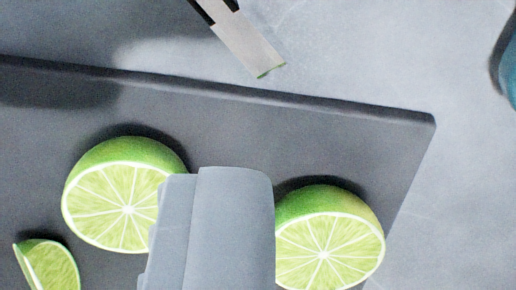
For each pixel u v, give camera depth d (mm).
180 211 81
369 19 302
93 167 292
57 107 311
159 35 302
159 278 71
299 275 334
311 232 318
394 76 319
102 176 295
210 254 74
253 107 316
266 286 73
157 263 73
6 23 295
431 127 326
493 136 342
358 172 340
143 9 295
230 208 80
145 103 312
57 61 306
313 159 334
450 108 331
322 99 322
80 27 298
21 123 316
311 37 306
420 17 302
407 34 307
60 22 296
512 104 301
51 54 305
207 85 313
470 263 394
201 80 315
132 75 309
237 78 317
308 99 320
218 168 89
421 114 328
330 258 329
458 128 338
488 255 391
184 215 80
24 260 338
